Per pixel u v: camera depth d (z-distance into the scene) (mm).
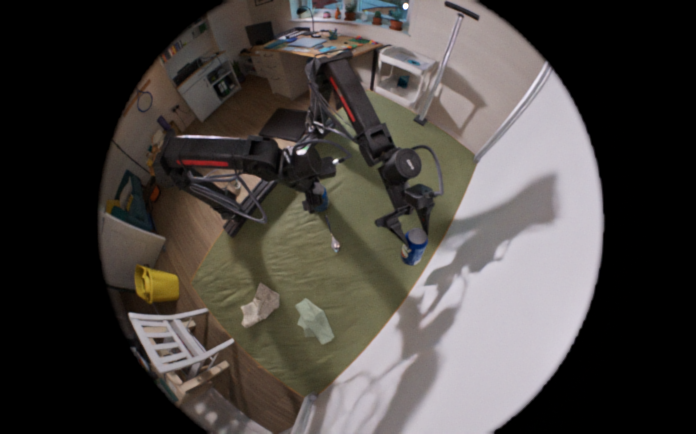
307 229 645
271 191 683
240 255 614
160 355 457
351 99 335
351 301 581
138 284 815
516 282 181
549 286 112
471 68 843
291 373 497
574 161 106
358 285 596
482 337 176
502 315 169
